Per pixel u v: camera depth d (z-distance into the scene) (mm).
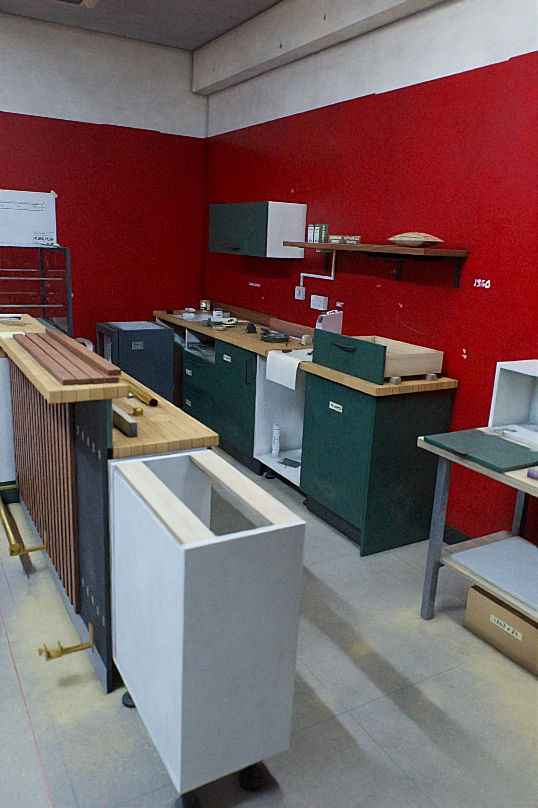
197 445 2135
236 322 4880
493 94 2919
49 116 4887
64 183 5057
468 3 2996
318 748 2003
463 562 2604
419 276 3436
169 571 1585
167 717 1703
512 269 2912
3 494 3628
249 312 5111
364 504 3177
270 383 4128
